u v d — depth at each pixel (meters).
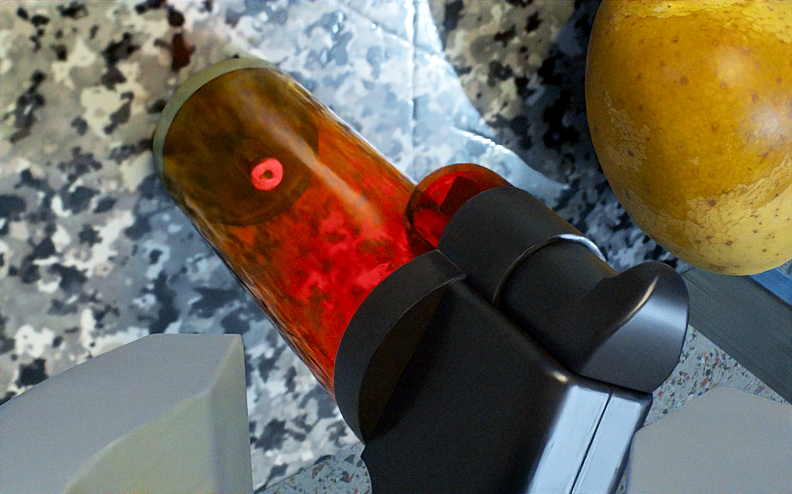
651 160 0.301
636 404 0.200
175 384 0.152
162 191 0.300
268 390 0.338
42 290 0.296
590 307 0.193
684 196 0.305
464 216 0.217
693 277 0.569
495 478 0.193
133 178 0.296
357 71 0.311
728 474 0.133
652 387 0.200
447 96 0.326
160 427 0.141
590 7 0.334
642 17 0.299
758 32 0.291
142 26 0.282
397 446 0.211
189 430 0.147
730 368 1.932
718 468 0.134
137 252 0.304
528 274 0.203
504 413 0.194
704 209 0.307
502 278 0.205
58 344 0.304
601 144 0.313
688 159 0.296
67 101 0.281
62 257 0.295
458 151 0.334
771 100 0.290
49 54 0.274
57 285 0.298
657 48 0.292
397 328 0.210
